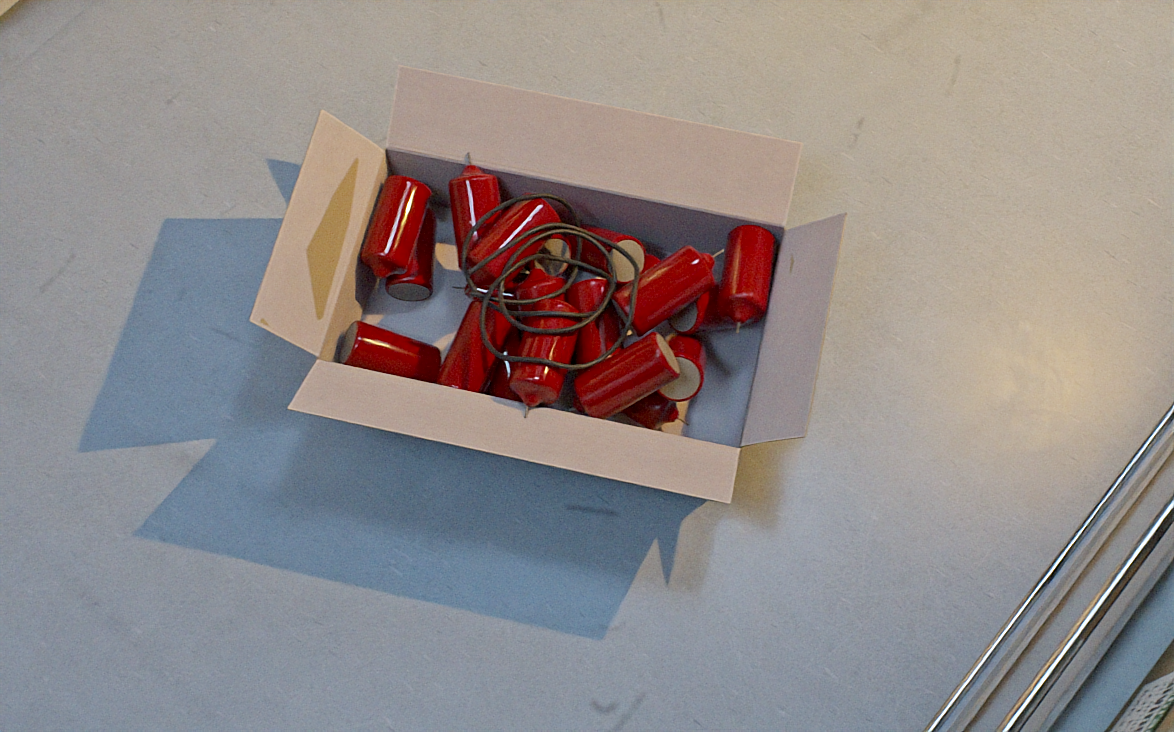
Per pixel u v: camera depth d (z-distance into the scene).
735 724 1.356
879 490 1.439
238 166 1.575
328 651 1.382
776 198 1.423
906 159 1.576
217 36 1.636
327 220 1.400
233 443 1.459
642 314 1.370
